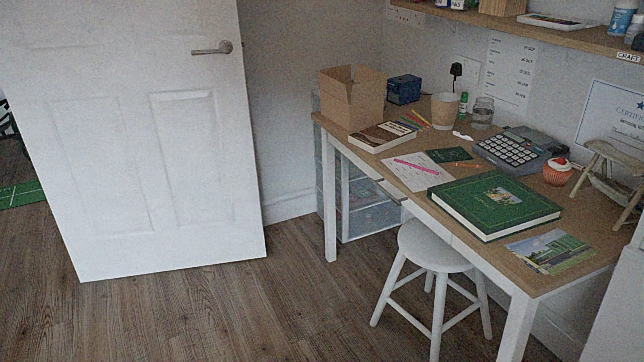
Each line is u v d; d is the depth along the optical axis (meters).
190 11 1.539
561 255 0.978
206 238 2.008
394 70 2.132
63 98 1.604
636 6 1.028
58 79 1.570
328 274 2.014
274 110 2.090
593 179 1.122
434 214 1.149
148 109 1.678
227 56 1.633
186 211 1.924
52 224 2.430
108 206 1.847
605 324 1.010
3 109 3.435
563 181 1.209
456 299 1.857
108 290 1.972
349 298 1.882
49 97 1.594
